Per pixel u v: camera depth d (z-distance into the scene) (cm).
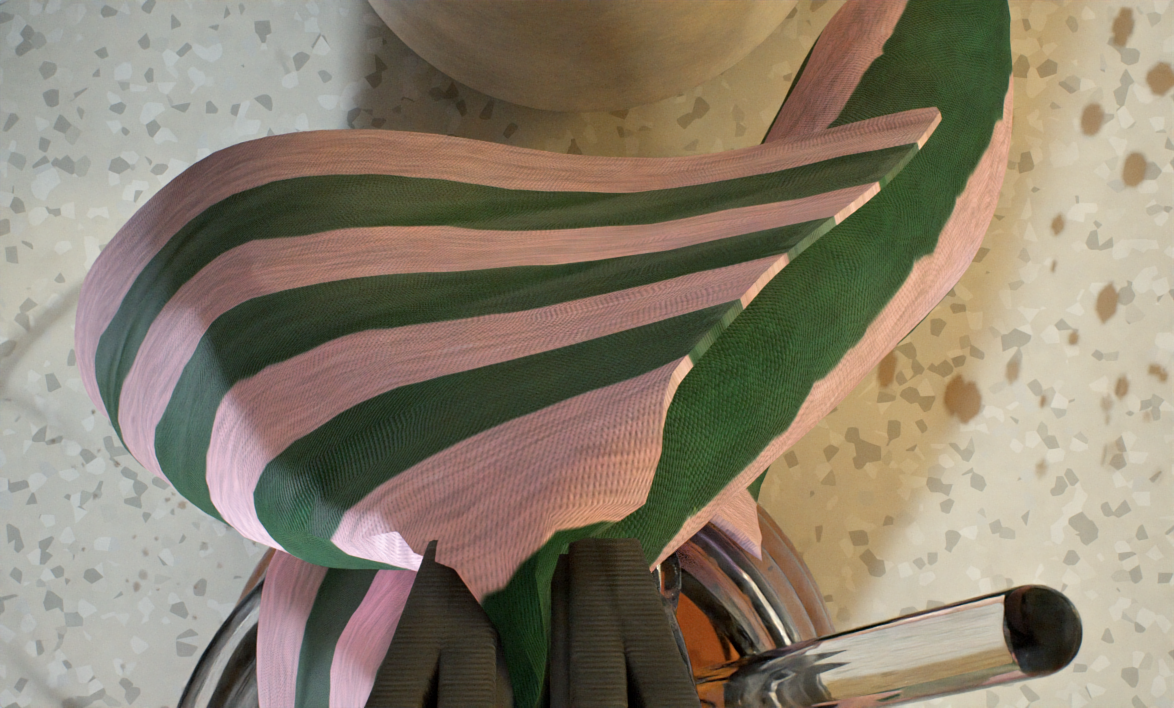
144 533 36.2
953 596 35.7
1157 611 35.6
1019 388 35.6
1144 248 35.5
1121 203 35.5
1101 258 35.5
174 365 22.9
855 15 30.3
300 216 23.9
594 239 21.5
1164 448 35.5
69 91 36.1
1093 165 35.5
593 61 31.7
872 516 35.7
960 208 25.1
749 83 35.7
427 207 23.6
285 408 18.5
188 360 22.3
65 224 36.2
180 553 36.2
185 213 26.4
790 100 28.9
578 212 23.2
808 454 35.8
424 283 20.5
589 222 22.5
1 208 36.2
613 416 13.9
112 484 36.2
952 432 35.7
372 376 17.8
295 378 19.0
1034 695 35.7
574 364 15.9
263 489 17.9
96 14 36.1
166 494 36.2
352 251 22.3
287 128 36.0
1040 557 35.6
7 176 36.2
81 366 30.1
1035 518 35.6
